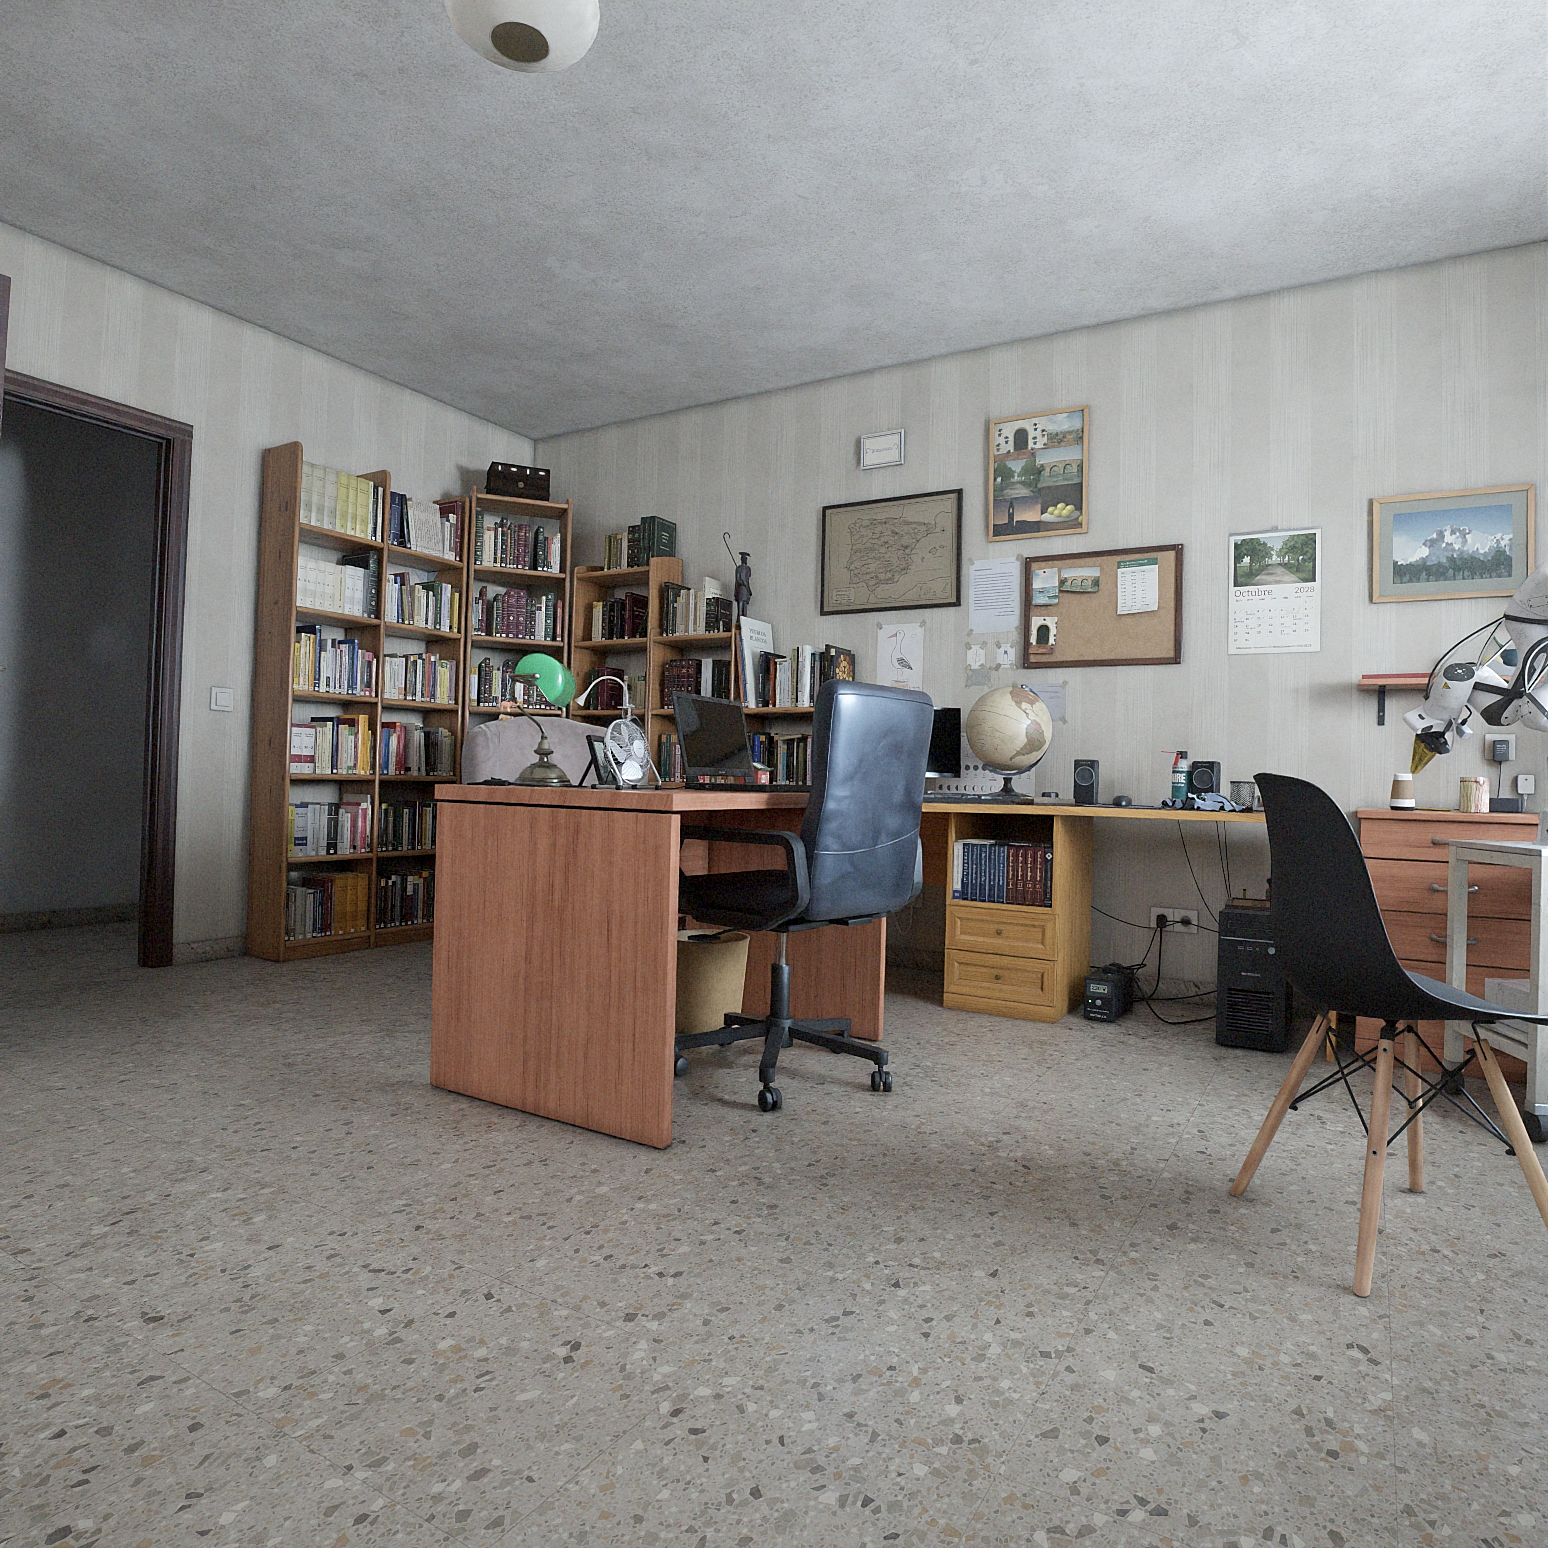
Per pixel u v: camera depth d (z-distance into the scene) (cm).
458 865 239.2
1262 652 351.3
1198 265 336.8
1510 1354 134.6
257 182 300.8
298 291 371.8
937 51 240.2
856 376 438.7
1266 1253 165.2
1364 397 336.8
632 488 502.8
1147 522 373.3
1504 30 223.6
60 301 339.1
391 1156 198.1
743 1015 281.1
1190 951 361.2
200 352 382.3
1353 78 242.8
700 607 452.7
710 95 258.8
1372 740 333.2
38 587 442.5
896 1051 287.4
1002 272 346.8
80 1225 162.4
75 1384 120.0
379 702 427.1
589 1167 196.1
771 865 317.4
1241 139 268.9
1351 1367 131.8
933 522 416.6
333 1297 143.8
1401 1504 105.4
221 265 352.3
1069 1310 146.3
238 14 231.0
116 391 356.1
